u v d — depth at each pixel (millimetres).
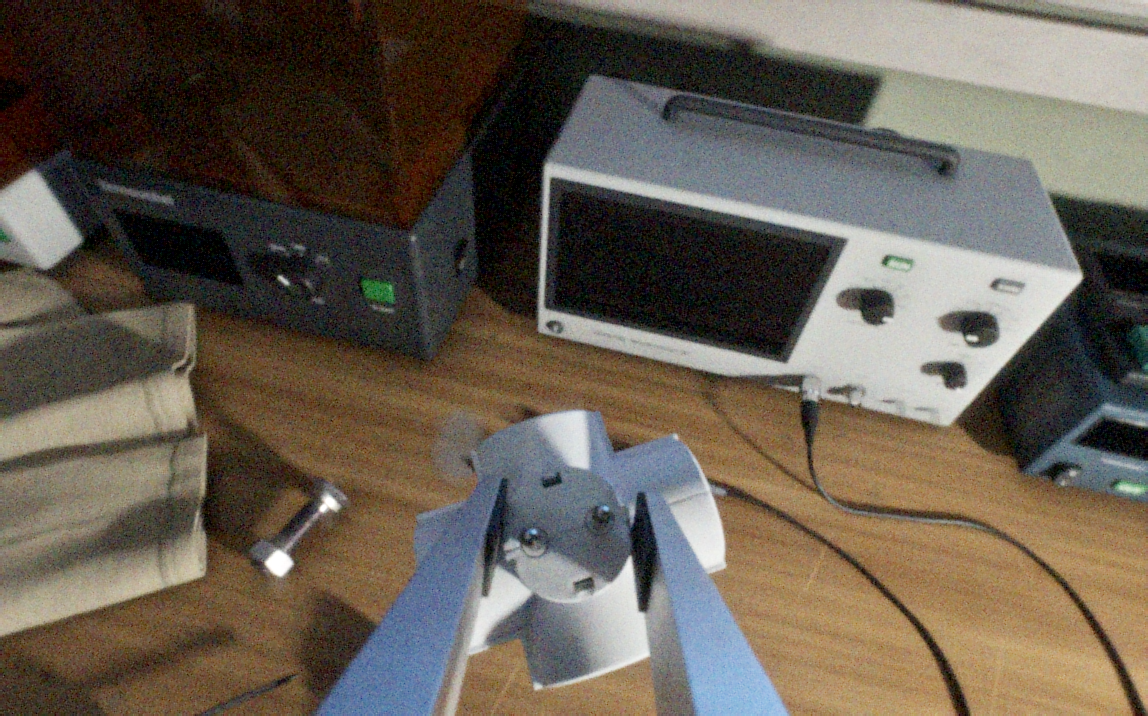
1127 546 420
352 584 363
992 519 425
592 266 424
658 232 391
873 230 362
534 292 528
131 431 401
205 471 400
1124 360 387
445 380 462
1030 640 374
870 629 370
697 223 380
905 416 464
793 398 478
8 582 326
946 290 377
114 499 370
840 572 392
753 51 533
